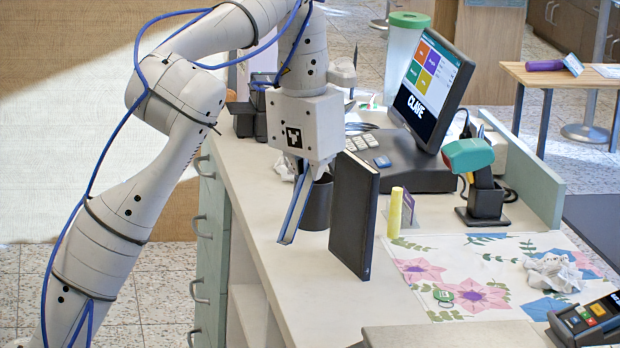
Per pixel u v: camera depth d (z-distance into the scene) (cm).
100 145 424.9
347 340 192.6
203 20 147.9
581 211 501.2
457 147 238.0
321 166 171.8
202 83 139.3
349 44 748.6
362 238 212.3
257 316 271.6
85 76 414.8
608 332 191.9
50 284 144.4
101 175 429.0
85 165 426.4
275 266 217.4
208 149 306.0
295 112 168.0
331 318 199.5
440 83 255.1
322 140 167.6
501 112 632.5
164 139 429.1
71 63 412.1
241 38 150.8
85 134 422.3
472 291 212.9
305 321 197.8
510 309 207.0
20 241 431.5
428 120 255.4
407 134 276.5
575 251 232.4
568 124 611.3
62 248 144.5
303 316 199.5
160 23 413.7
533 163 251.8
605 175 549.0
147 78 139.1
